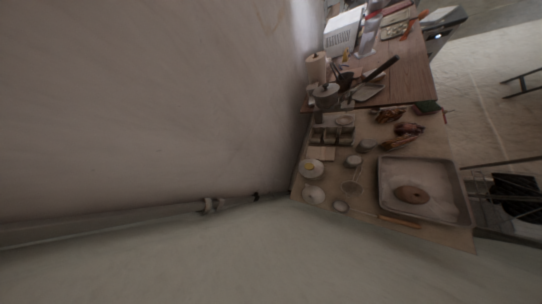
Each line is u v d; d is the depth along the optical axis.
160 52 0.247
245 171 0.568
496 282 0.278
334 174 0.536
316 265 0.224
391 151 0.492
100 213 0.207
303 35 0.927
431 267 0.302
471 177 0.610
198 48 0.303
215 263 0.165
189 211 0.326
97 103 0.192
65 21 0.161
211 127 0.371
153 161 0.257
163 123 0.270
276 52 0.603
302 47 0.960
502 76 1.009
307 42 1.014
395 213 0.398
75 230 0.177
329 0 1.941
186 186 0.339
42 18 0.149
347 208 0.446
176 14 0.252
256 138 0.583
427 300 0.198
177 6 0.252
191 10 0.274
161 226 0.259
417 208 0.375
